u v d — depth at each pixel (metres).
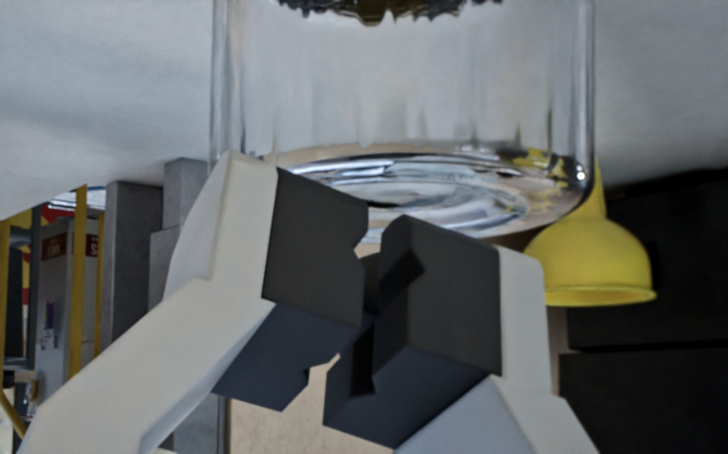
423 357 0.088
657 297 0.497
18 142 0.472
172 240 0.490
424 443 0.097
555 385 0.618
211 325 0.080
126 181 0.542
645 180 0.512
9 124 0.443
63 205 2.425
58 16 0.324
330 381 0.102
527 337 0.091
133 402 0.073
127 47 0.349
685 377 0.482
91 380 0.073
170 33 0.335
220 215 0.087
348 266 0.089
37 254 2.761
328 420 0.100
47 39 0.344
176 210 0.489
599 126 0.425
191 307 0.080
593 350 0.552
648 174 0.501
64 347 2.955
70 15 0.323
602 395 0.518
